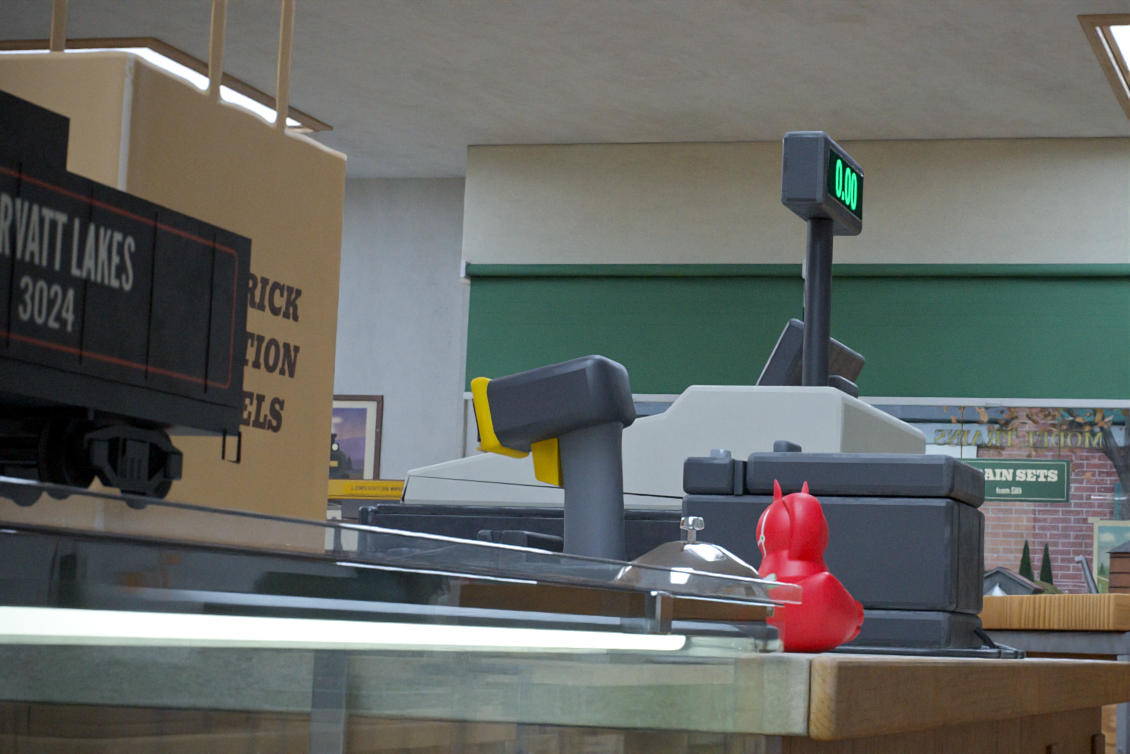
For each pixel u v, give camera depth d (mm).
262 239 1367
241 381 616
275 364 1383
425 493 2086
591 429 1653
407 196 9838
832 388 2020
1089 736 2265
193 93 1288
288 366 1399
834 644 1417
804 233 8804
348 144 9212
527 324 8979
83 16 7402
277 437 1386
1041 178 8633
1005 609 2718
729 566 1187
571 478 1655
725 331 8806
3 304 511
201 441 1299
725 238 8868
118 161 1216
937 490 1743
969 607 1806
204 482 1302
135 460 581
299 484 1414
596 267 8905
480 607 768
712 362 8803
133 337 563
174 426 592
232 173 1331
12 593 523
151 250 571
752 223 8852
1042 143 8648
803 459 1768
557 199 9032
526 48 7607
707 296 8841
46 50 7750
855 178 2135
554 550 1897
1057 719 2054
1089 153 8606
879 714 1200
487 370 8992
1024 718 1874
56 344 531
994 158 8680
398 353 9765
